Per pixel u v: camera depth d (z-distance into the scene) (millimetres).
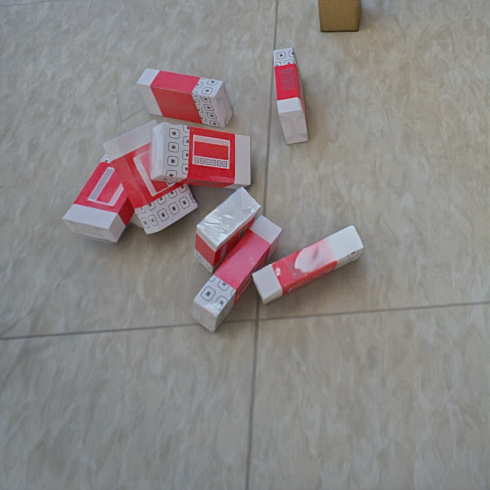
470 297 405
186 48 570
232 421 373
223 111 502
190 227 456
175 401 383
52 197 483
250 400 379
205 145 449
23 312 427
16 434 379
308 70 539
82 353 406
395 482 346
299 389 380
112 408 384
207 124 511
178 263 439
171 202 442
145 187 432
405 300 408
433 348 388
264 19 584
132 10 609
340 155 482
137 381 392
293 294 417
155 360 399
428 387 374
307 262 394
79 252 452
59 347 410
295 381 383
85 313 423
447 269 418
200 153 445
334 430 365
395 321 400
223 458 361
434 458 351
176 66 557
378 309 406
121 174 434
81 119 529
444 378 376
